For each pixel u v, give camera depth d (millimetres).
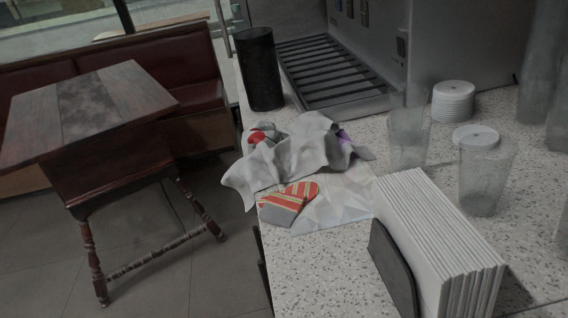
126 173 1490
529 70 899
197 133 2455
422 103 837
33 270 1911
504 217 524
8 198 2516
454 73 808
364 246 523
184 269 1738
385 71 913
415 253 358
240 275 1650
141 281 1720
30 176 2423
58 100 1671
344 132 798
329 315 442
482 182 592
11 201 2532
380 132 775
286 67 1097
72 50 2389
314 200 624
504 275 447
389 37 842
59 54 2389
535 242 479
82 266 1873
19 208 2444
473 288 333
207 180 2342
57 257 1965
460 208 553
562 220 502
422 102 835
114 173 1463
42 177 2441
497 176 598
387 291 456
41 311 1671
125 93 1591
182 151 2509
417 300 385
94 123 1360
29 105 1682
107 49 2453
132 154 1470
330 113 822
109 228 2099
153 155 1519
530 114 735
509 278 443
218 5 1343
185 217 2065
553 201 533
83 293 1719
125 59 2470
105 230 2089
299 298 469
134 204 2256
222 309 1516
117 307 1617
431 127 757
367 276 479
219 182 2300
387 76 907
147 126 1455
